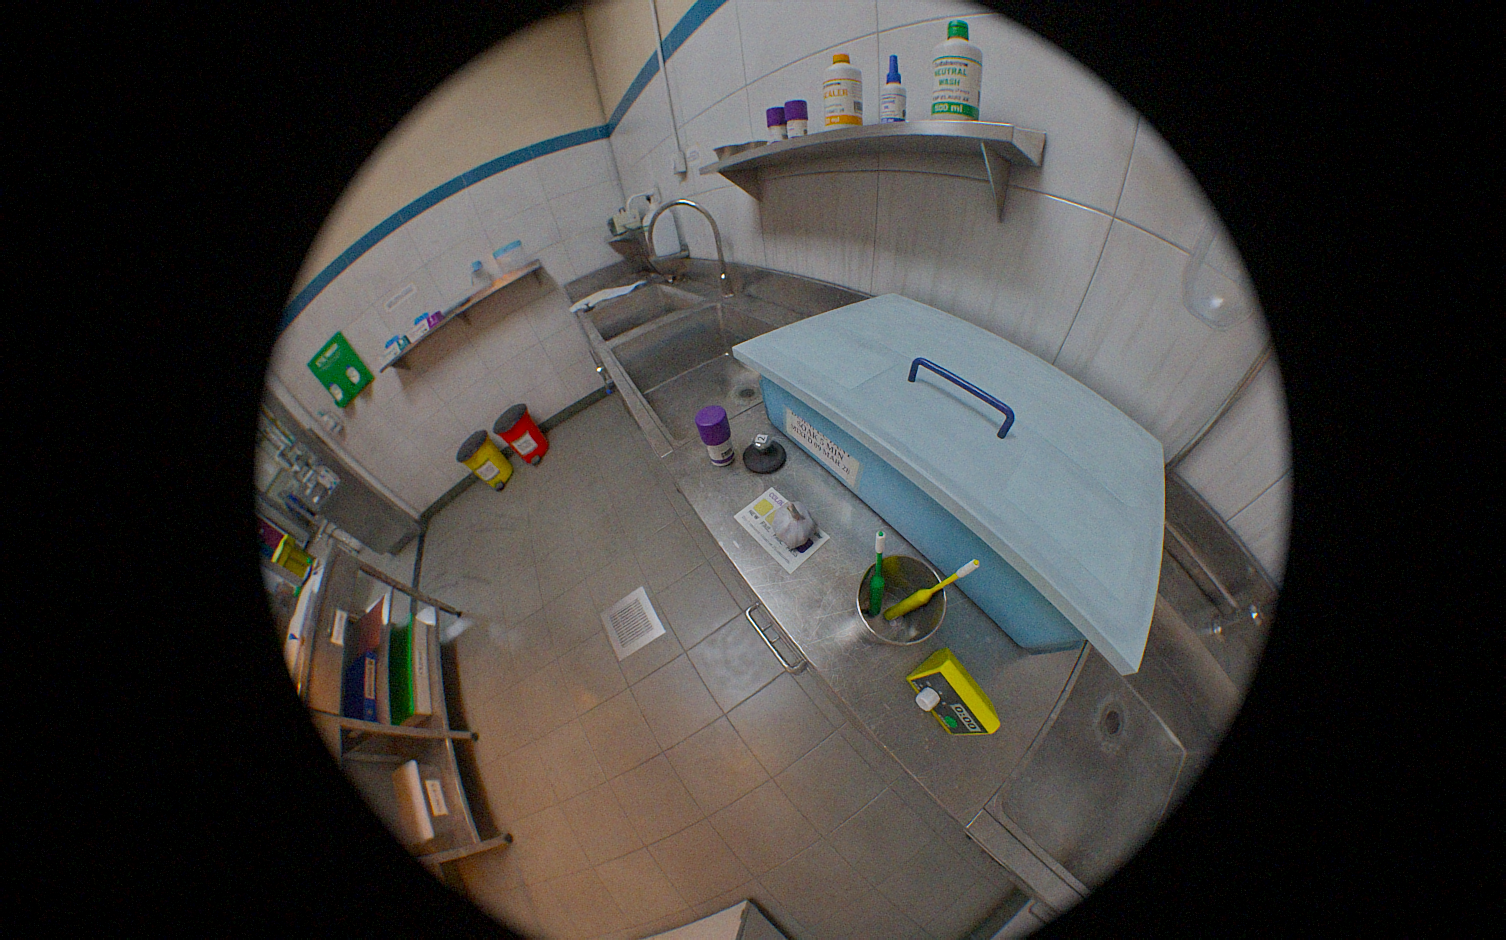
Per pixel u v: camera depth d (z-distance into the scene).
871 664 0.287
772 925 0.350
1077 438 0.259
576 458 1.852
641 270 1.810
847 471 0.398
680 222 1.089
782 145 0.363
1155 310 0.184
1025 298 0.359
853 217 0.524
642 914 0.366
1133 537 0.174
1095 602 0.153
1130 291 0.204
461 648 1.021
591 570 1.321
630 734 0.858
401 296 0.808
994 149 0.192
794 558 0.375
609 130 0.966
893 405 0.312
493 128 0.573
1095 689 0.324
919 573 0.267
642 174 1.049
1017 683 0.239
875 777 0.721
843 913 0.384
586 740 0.826
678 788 0.732
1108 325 0.261
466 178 0.681
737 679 0.996
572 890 0.380
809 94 0.343
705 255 1.109
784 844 0.591
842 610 0.329
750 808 0.686
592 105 0.803
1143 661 0.269
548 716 0.871
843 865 0.518
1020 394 0.313
